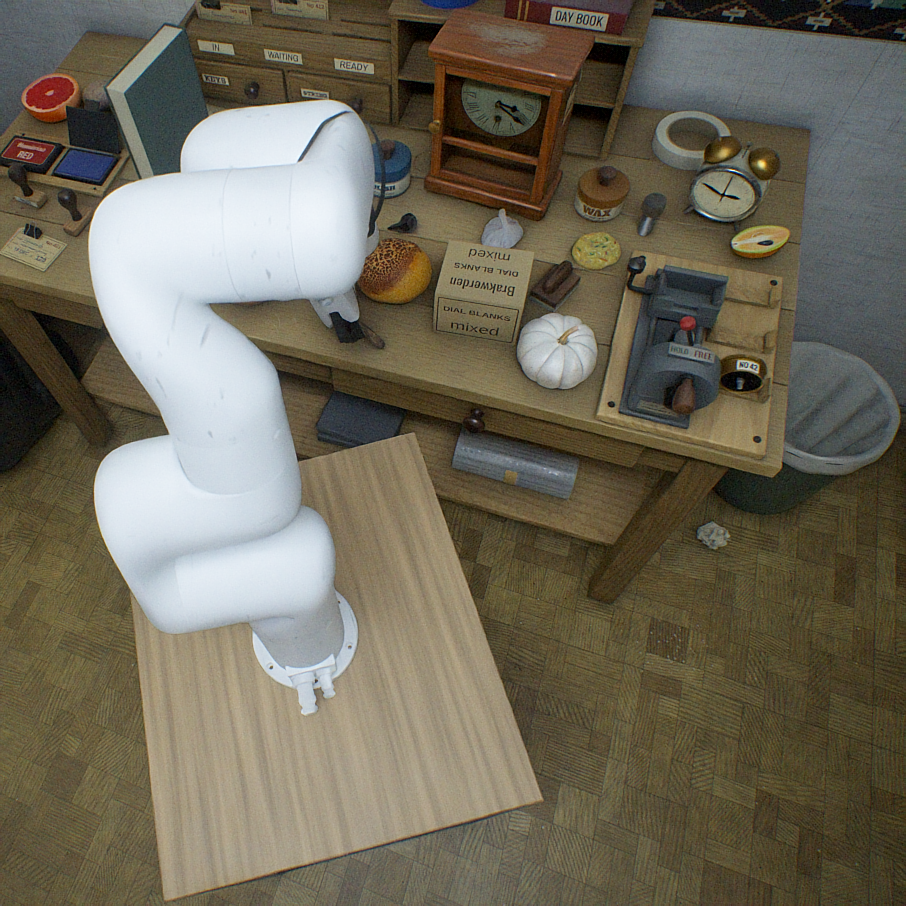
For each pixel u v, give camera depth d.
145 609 0.604
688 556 1.634
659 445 0.984
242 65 1.329
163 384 0.462
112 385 1.804
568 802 1.425
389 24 1.265
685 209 1.148
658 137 1.208
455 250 1.052
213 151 0.535
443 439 1.632
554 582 1.638
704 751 1.443
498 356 1.062
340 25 1.278
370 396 1.189
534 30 1.006
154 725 0.852
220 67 1.345
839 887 1.314
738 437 0.943
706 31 1.154
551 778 1.449
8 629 1.722
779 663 1.506
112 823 1.494
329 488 0.977
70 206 1.234
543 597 1.624
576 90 1.064
